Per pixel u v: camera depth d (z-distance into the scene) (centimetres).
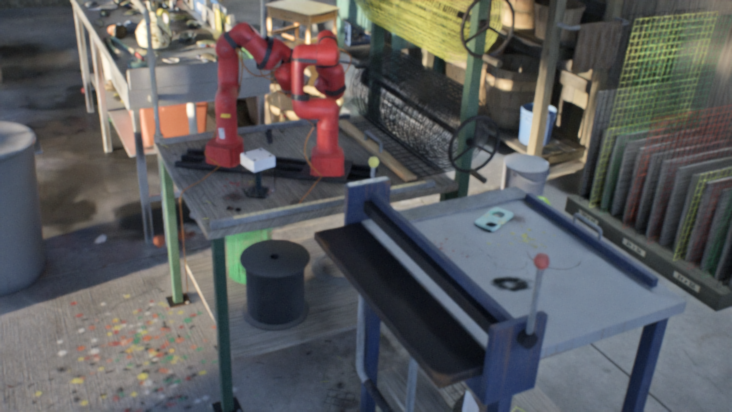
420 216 244.7
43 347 309.9
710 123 416.1
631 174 410.8
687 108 428.5
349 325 296.7
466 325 194.0
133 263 370.8
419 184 278.2
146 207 378.7
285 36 564.2
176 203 429.6
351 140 319.6
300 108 270.2
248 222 250.7
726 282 360.4
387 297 203.9
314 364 307.8
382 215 230.9
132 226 403.4
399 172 287.6
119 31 422.2
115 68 367.1
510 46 575.1
